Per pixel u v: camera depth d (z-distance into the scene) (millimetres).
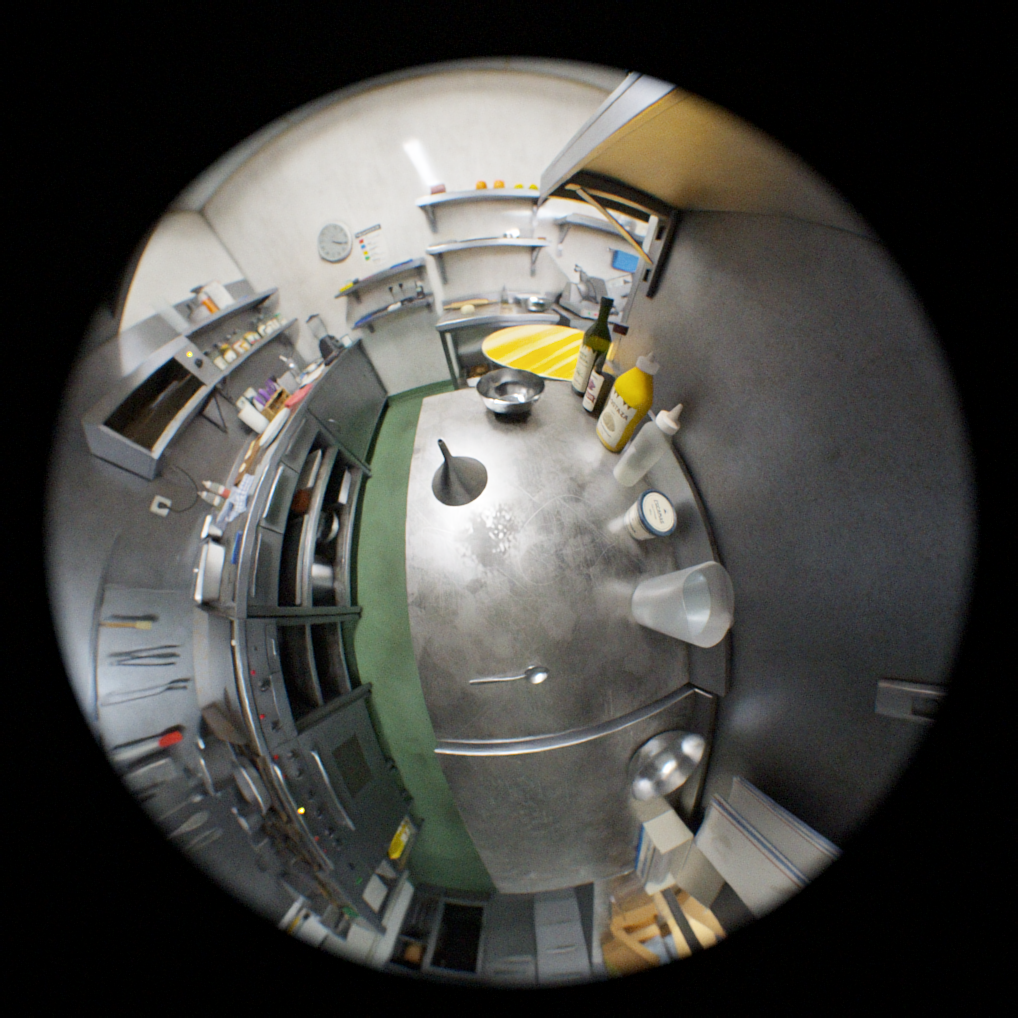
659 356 244
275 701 235
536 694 253
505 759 188
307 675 515
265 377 521
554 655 277
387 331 1015
